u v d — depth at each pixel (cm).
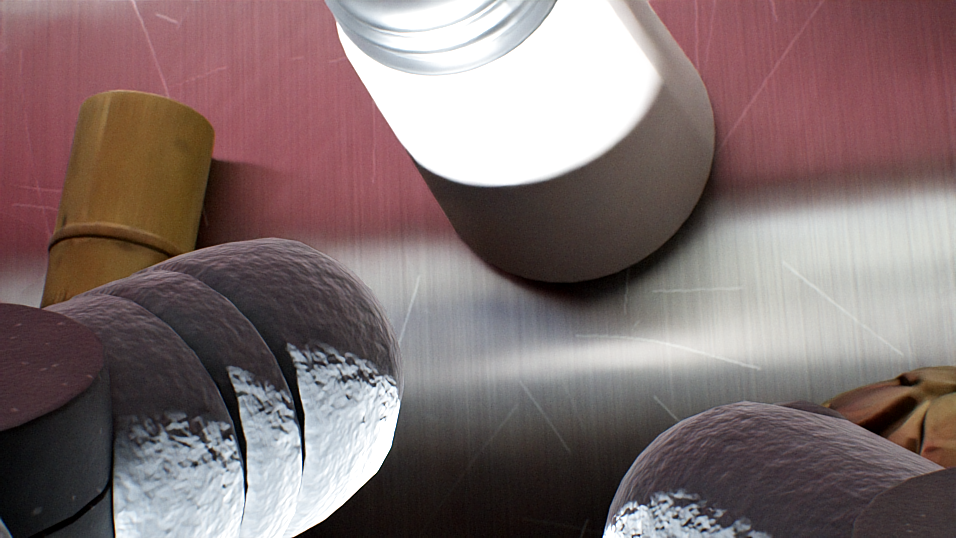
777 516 13.4
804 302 39.2
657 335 39.8
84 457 11.6
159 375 12.4
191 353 12.6
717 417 14.5
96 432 11.7
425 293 41.3
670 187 38.3
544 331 40.4
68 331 12.3
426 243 41.7
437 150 34.9
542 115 33.7
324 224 42.4
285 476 13.0
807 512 13.3
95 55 45.1
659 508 14.1
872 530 12.7
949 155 39.2
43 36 45.6
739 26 41.2
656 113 36.5
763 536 13.4
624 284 40.3
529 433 39.9
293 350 13.1
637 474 14.6
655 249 39.6
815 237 39.5
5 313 12.6
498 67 32.8
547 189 36.0
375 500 40.4
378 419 13.7
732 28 41.2
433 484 40.1
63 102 45.0
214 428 12.5
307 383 13.1
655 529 14.1
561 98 33.6
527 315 40.6
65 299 39.9
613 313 40.1
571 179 35.9
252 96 43.8
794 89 40.5
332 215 42.4
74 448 11.5
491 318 40.8
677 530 13.9
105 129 41.1
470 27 31.2
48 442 11.3
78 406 11.5
